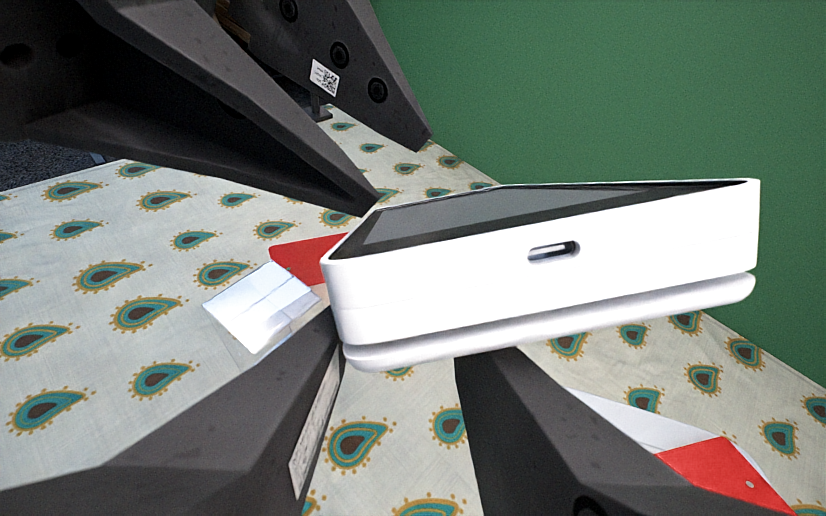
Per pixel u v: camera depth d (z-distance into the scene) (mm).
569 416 56
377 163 769
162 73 82
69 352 420
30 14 65
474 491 381
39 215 549
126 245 534
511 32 608
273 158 93
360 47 117
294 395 53
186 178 652
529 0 565
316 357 63
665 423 435
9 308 445
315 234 602
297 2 118
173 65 67
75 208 569
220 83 71
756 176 473
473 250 57
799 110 418
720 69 448
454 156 831
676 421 437
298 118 81
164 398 401
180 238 557
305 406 59
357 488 369
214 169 91
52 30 70
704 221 58
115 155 87
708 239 59
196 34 69
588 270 59
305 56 128
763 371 539
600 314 61
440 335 65
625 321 62
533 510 55
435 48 732
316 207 648
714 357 544
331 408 80
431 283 58
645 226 58
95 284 484
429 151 830
